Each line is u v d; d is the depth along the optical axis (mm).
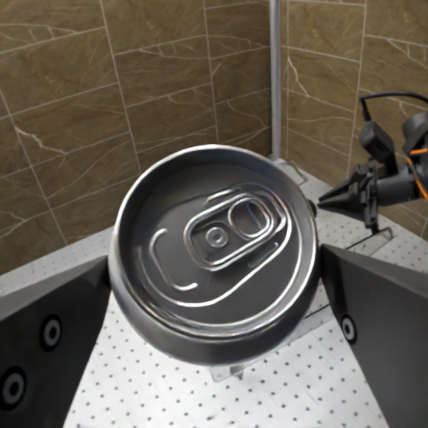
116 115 736
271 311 87
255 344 89
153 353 570
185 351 88
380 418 448
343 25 682
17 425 58
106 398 509
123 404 500
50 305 71
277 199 97
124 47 674
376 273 73
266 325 79
